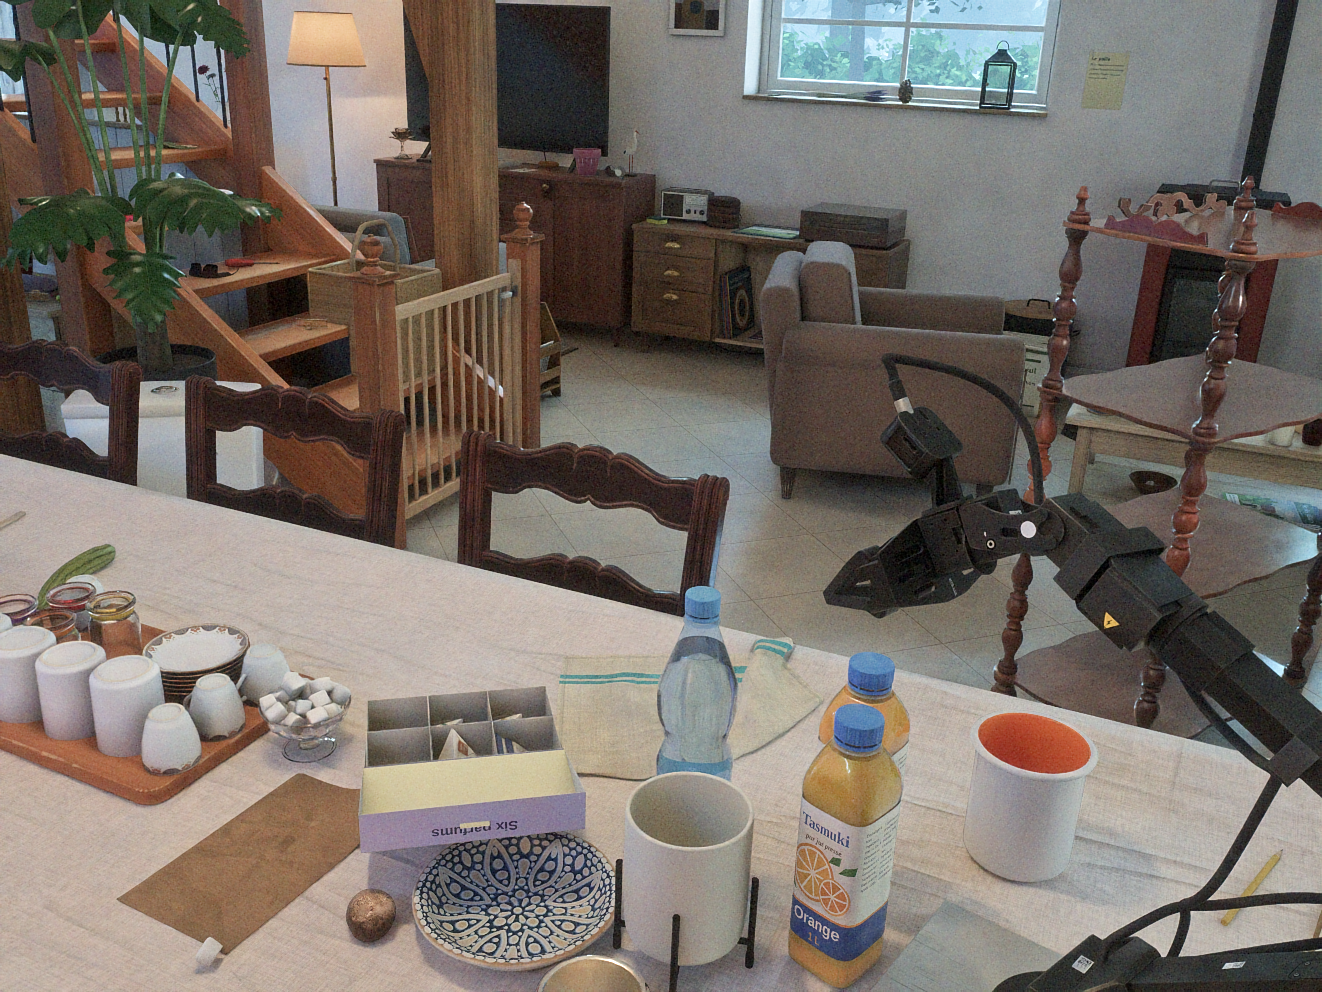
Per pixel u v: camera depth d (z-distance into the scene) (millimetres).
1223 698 741
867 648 3274
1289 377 2738
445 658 1618
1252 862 1272
